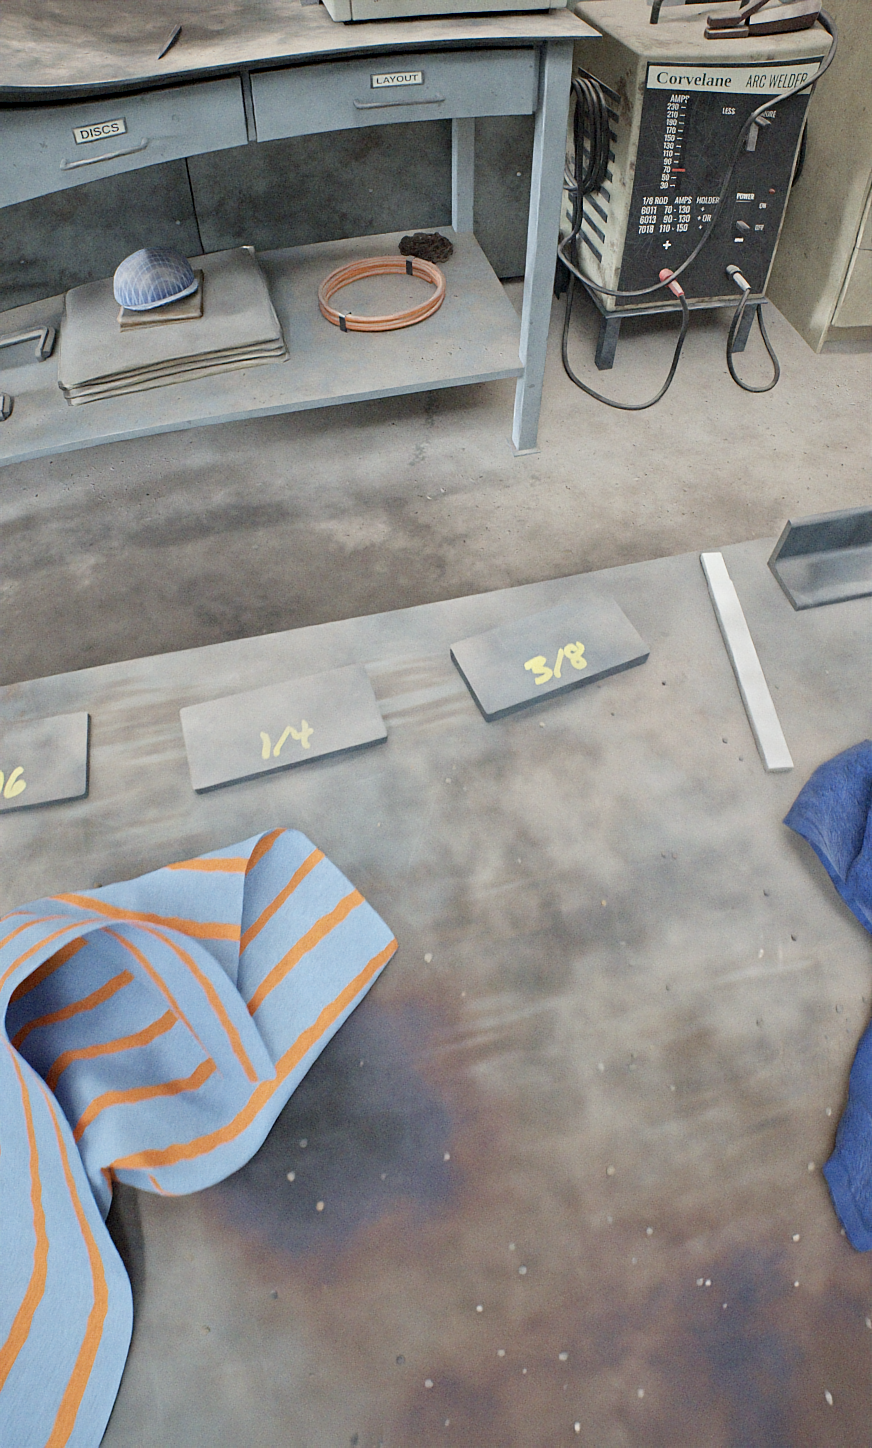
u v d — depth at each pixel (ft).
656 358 6.630
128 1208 1.000
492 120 5.768
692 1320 0.922
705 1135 1.060
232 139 3.704
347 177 5.948
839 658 1.475
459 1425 0.857
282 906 1.172
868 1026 1.109
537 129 4.108
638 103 4.626
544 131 4.049
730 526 5.617
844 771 1.294
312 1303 0.944
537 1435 0.852
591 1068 1.107
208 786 1.312
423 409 6.271
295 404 5.208
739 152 4.873
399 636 1.500
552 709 1.415
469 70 3.648
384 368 5.386
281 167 5.736
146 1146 0.922
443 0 3.461
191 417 5.121
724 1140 1.053
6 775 1.325
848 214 5.628
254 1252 0.978
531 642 1.454
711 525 5.622
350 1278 0.964
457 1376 0.890
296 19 3.613
